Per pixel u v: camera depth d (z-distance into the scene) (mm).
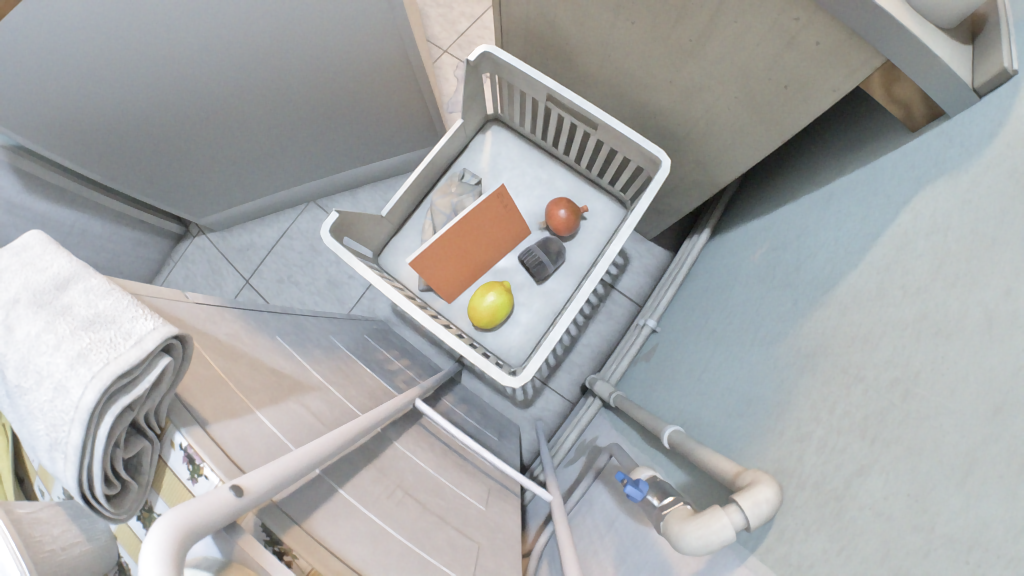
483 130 885
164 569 90
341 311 1046
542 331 776
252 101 658
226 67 560
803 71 398
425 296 789
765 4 365
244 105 659
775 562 200
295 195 1059
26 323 147
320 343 558
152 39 444
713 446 372
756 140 538
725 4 398
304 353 480
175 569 94
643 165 674
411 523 301
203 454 202
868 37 301
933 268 236
